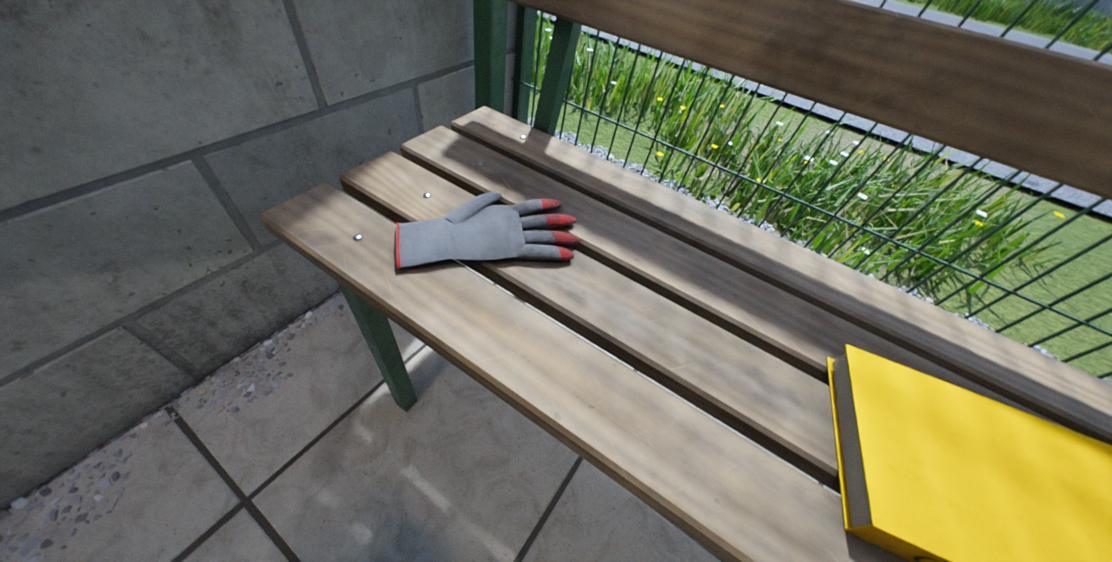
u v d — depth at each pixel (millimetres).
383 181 482
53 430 557
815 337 397
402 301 364
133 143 467
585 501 659
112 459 617
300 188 676
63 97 404
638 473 286
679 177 1389
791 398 345
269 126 583
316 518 597
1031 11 4955
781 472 300
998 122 352
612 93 1733
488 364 331
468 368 335
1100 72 311
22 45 366
